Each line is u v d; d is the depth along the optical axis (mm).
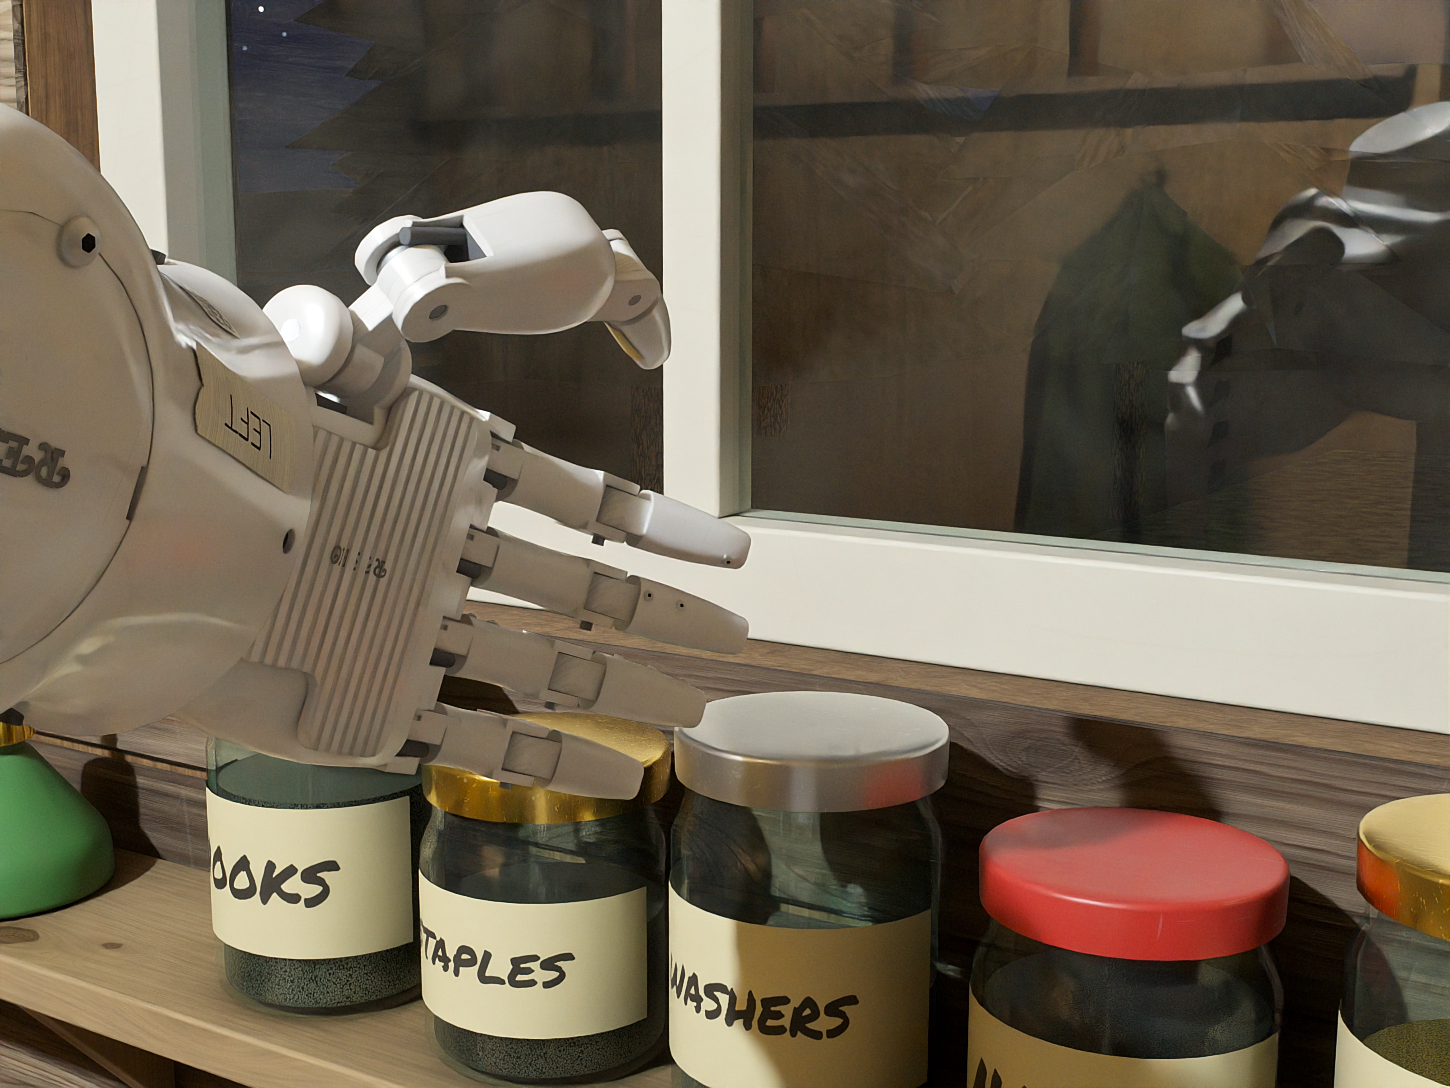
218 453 248
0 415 208
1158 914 430
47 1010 647
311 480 281
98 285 217
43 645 222
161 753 760
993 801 552
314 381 318
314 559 323
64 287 212
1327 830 498
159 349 229
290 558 278
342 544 329
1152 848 472
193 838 755
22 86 751
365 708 349
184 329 240
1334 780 495
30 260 206
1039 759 542
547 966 539
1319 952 504
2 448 209
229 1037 595
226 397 250
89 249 212
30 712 284
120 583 233
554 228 334
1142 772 525
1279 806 504
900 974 493
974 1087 472
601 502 423
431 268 320
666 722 436
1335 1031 510
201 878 738
